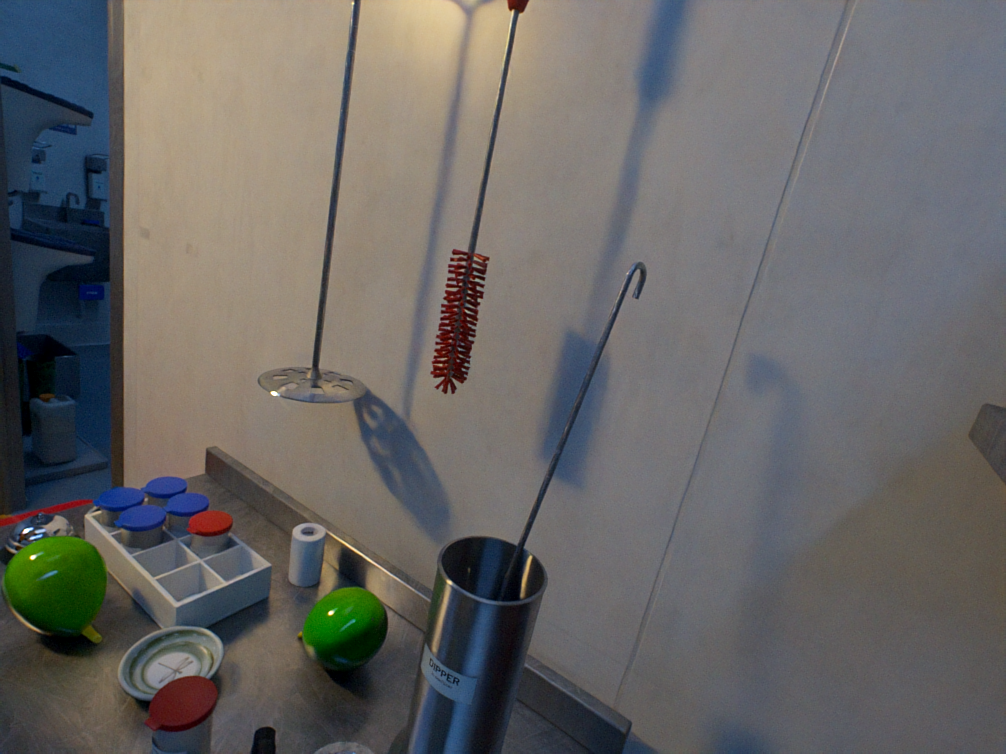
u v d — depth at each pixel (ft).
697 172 1.718
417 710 1.605
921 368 1.469
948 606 1.505
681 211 1.761
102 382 11.396
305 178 2.744
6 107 6.367
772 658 1.784
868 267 1.504
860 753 1.677
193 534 2.361
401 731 1.849
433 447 2.496
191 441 3.746
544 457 2.173
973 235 1.376
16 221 11.593
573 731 1.970
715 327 1.750
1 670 1.806
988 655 1.472
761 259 1.653
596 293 1.961
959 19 1.340
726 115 1.650
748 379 1.715
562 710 1.985
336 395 2.317
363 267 2.595
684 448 1.857
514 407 2.222
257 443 3.292
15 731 1.633
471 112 2.151
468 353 1.999
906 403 1.497
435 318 2.390
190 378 3.641
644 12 1.742
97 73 11.900
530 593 1.643
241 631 2.150
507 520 2.316
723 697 1.893
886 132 1.445
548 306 2.075
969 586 1.474
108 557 2.289
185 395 3.709
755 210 1.641
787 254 1.610
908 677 1.580
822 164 1.532
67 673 1.839
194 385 3.623
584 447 2.069
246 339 3.214
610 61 1.823
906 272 1.460
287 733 1.786
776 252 1.625
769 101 1.583
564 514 2.156
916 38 1.388
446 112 2.217
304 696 1.929
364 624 1.932
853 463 1.586
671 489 1.901
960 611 1.492
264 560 2.332
